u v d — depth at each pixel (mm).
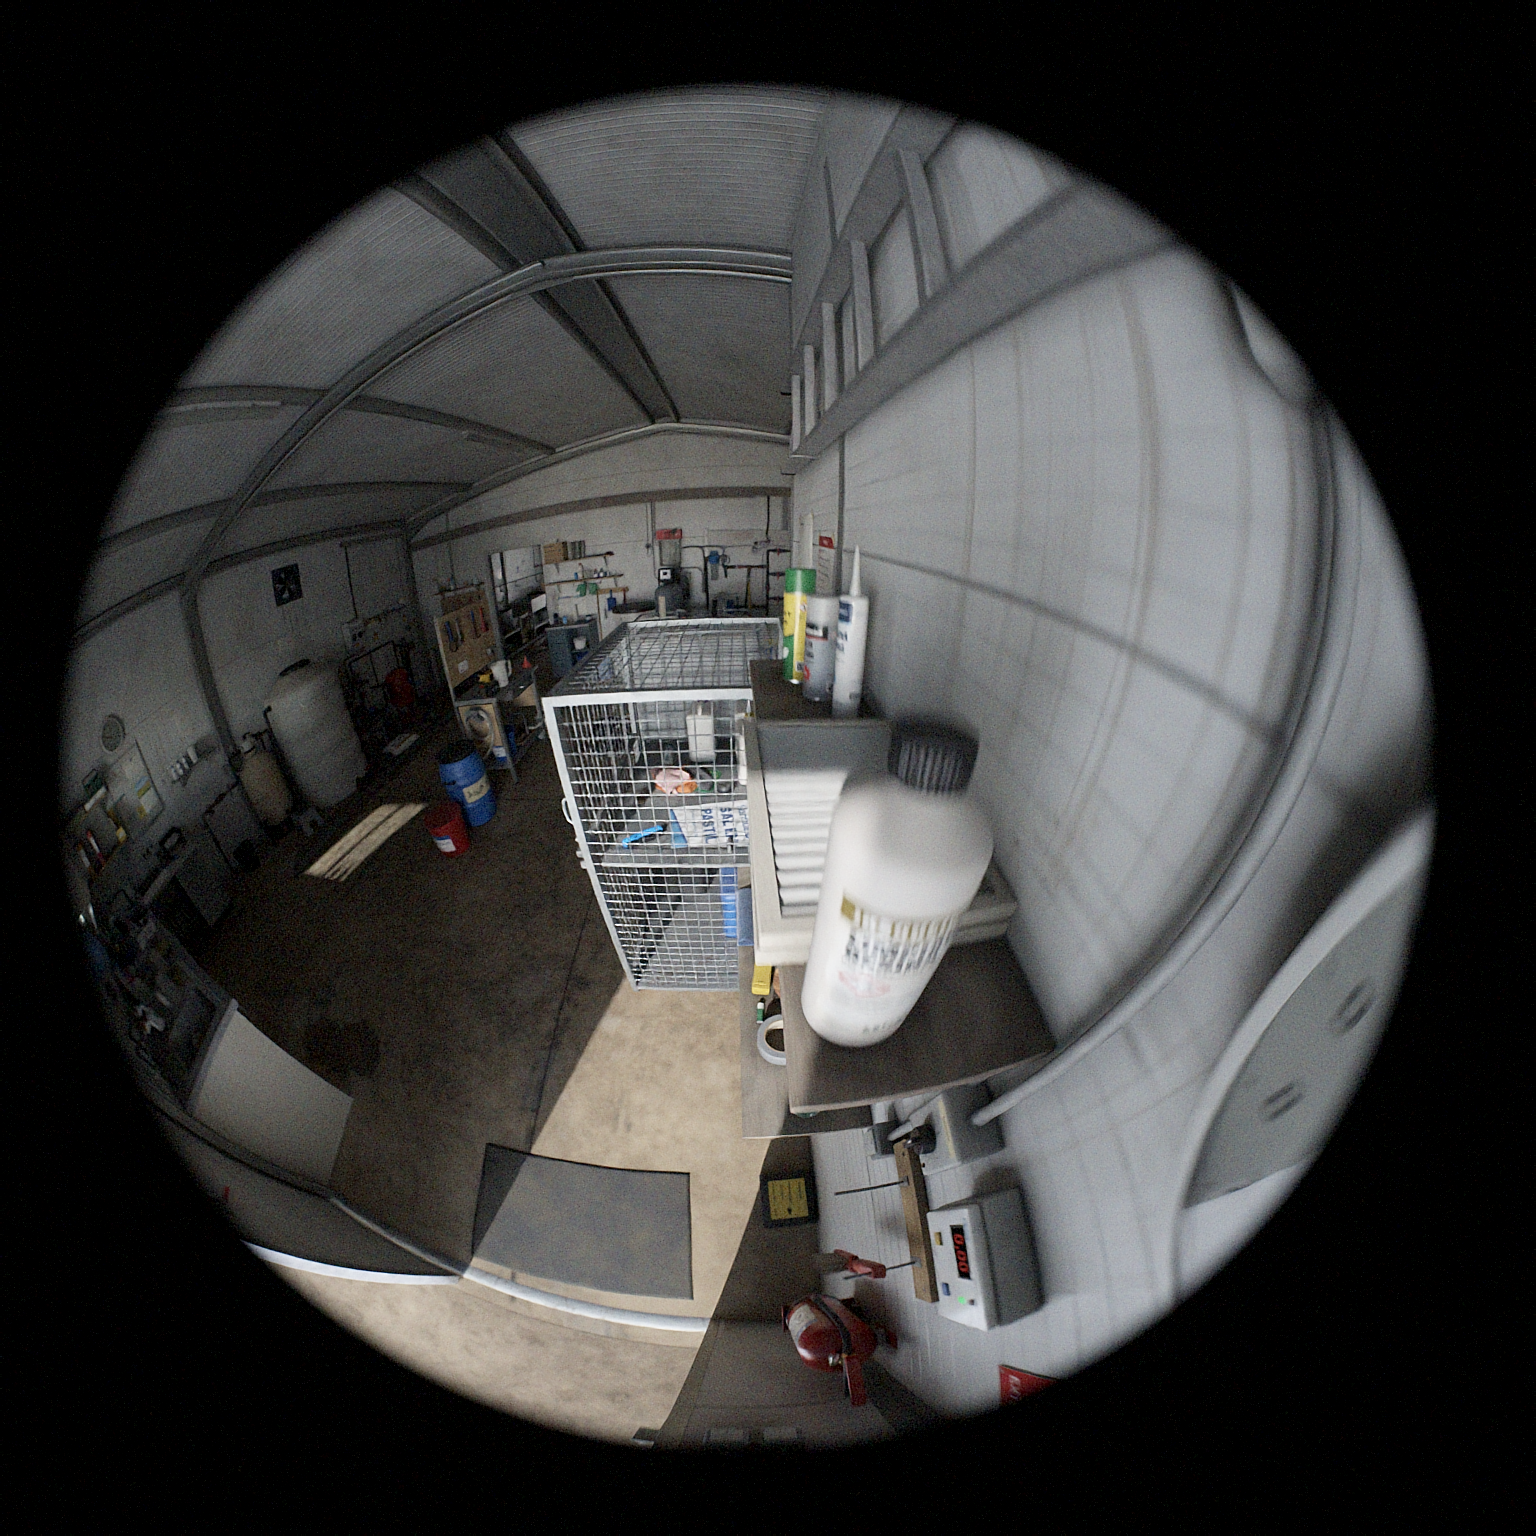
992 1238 157
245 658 2153
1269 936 78
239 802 2170
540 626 9431
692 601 5649
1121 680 203
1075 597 237
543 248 699
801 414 1219
